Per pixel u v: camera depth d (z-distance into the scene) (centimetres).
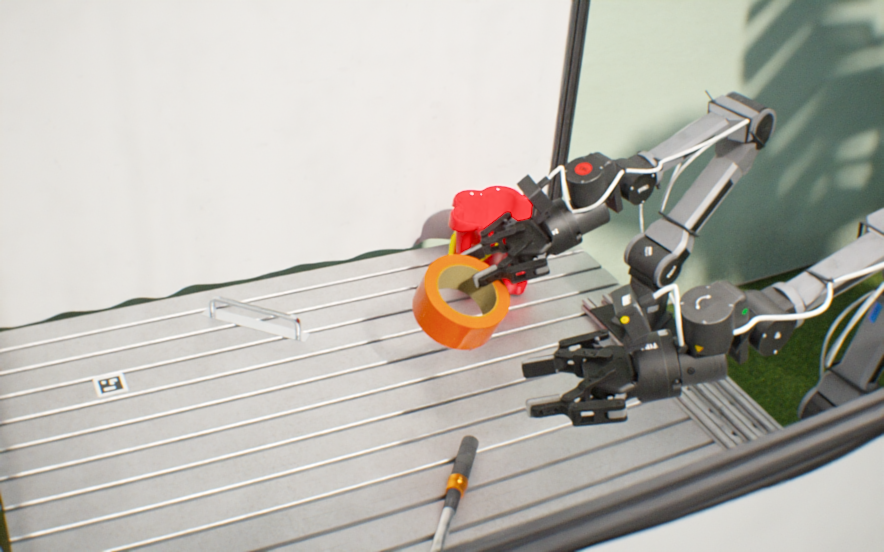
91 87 147.4
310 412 149.5
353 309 172.9
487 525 132.5
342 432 146.3
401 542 128.9
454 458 143.4
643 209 298.0
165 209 164.0
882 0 299.8
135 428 143.2
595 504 46.4
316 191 176.5
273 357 160.0
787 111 305.4
